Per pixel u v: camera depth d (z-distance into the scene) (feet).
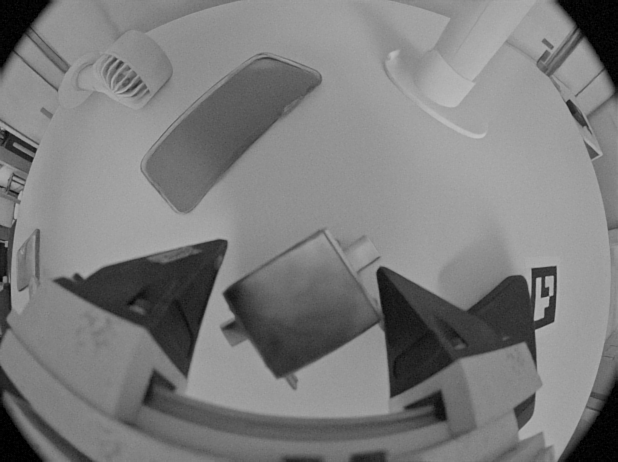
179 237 0.392
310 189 0.394
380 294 0.316
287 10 0.545
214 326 0.358
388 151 0.400
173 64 0.515
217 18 0.573
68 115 0.573
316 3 0.554
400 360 0.222
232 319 0.309
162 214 0.404
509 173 0.379
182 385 0.170
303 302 0.266
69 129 0.537
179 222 0.398
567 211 0.345
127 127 0.470
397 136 0.406
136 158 0.441
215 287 0.371
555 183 0.364
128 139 0.459
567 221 0.339
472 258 0.352
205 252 0.260
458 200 0.375
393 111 0.419
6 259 3.646
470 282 0.344
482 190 0.375
